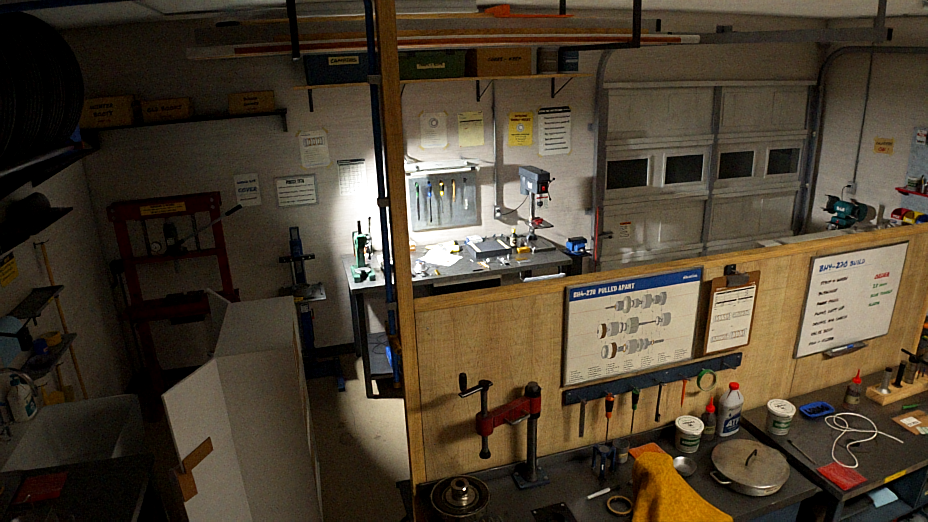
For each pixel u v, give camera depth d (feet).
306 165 14.047
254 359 7.687
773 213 18.603
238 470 8.087
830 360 7.997
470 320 6.057
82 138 11.686
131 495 6.441
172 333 14.374
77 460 8.768
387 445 11.980
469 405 6.393
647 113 16.114
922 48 13.928
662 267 6.564
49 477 6.661
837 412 7.478
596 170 15.926
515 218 16.093
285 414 8.065
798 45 16.990
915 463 6.331
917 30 14.197
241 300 14.631
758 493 6.162
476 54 13.045
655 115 16.231
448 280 13.240
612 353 6.686
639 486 6.202
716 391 7.463
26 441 7.783
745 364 7.467
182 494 7.208
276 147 13.716
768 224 18.687
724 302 6.784
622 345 6.692
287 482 8.428
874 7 12.622
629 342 6.708
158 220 13.440
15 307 8.732
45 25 6.652
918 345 9.016
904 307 8.177
